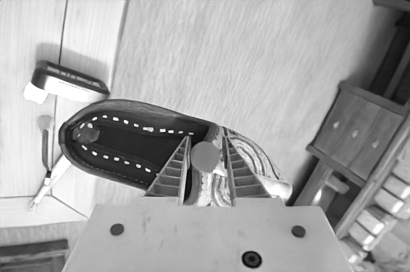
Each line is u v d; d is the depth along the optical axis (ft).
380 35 7.675
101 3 1.410
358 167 7.154
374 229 7.234
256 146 0.803
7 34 1.246
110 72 1.645
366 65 8.103
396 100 8.231
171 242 0.333
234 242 0.330
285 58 6.031
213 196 0.707
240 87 5.790
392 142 6.334
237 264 0.300
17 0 1.191
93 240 0.335
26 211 1.831
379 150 6.660
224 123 6.127
